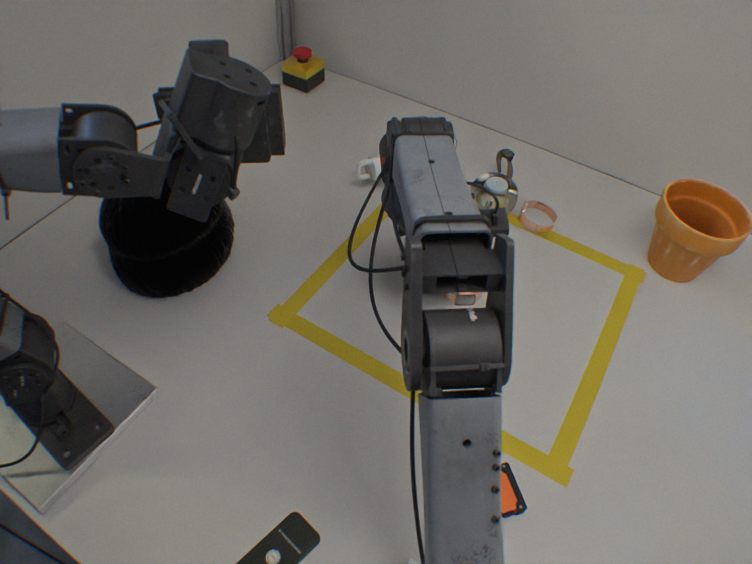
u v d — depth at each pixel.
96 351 0.737
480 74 1.069
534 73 1.007
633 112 0.952
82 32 0.827
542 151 1.098
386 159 0.645
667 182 1.002
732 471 0.675
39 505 0.600
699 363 0.782
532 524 0.628
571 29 0.917
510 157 0.989
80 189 0.443
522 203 0.991
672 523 0.631
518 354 0.781
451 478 0.420
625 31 0.870
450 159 0.520
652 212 0.994
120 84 0.936
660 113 0.926
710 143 0.911
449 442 0.417
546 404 0.731
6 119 0.411
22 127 0.408
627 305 0.847
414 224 0.434
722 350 0.799
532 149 1.100
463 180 0.497
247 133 0.461
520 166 1.062
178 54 1.018
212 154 0.465
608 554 0.607
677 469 0.676
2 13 0.707
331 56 1.237
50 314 0.790
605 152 1.033
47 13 0.764
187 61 0.425
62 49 0.811
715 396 0.747
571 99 1.001
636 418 0.721
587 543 0.615
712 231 0.874
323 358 0.763
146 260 0.757
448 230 0.421
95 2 0.822
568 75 0.974
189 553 0.591
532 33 0.959
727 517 0.636
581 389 0.747
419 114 1.162
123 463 0.653
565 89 0.995
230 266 0.865
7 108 0.777
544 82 1.008
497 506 0.424
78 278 0.836
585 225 0.962
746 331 0.824
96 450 0.648
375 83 1.222
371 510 0.632
